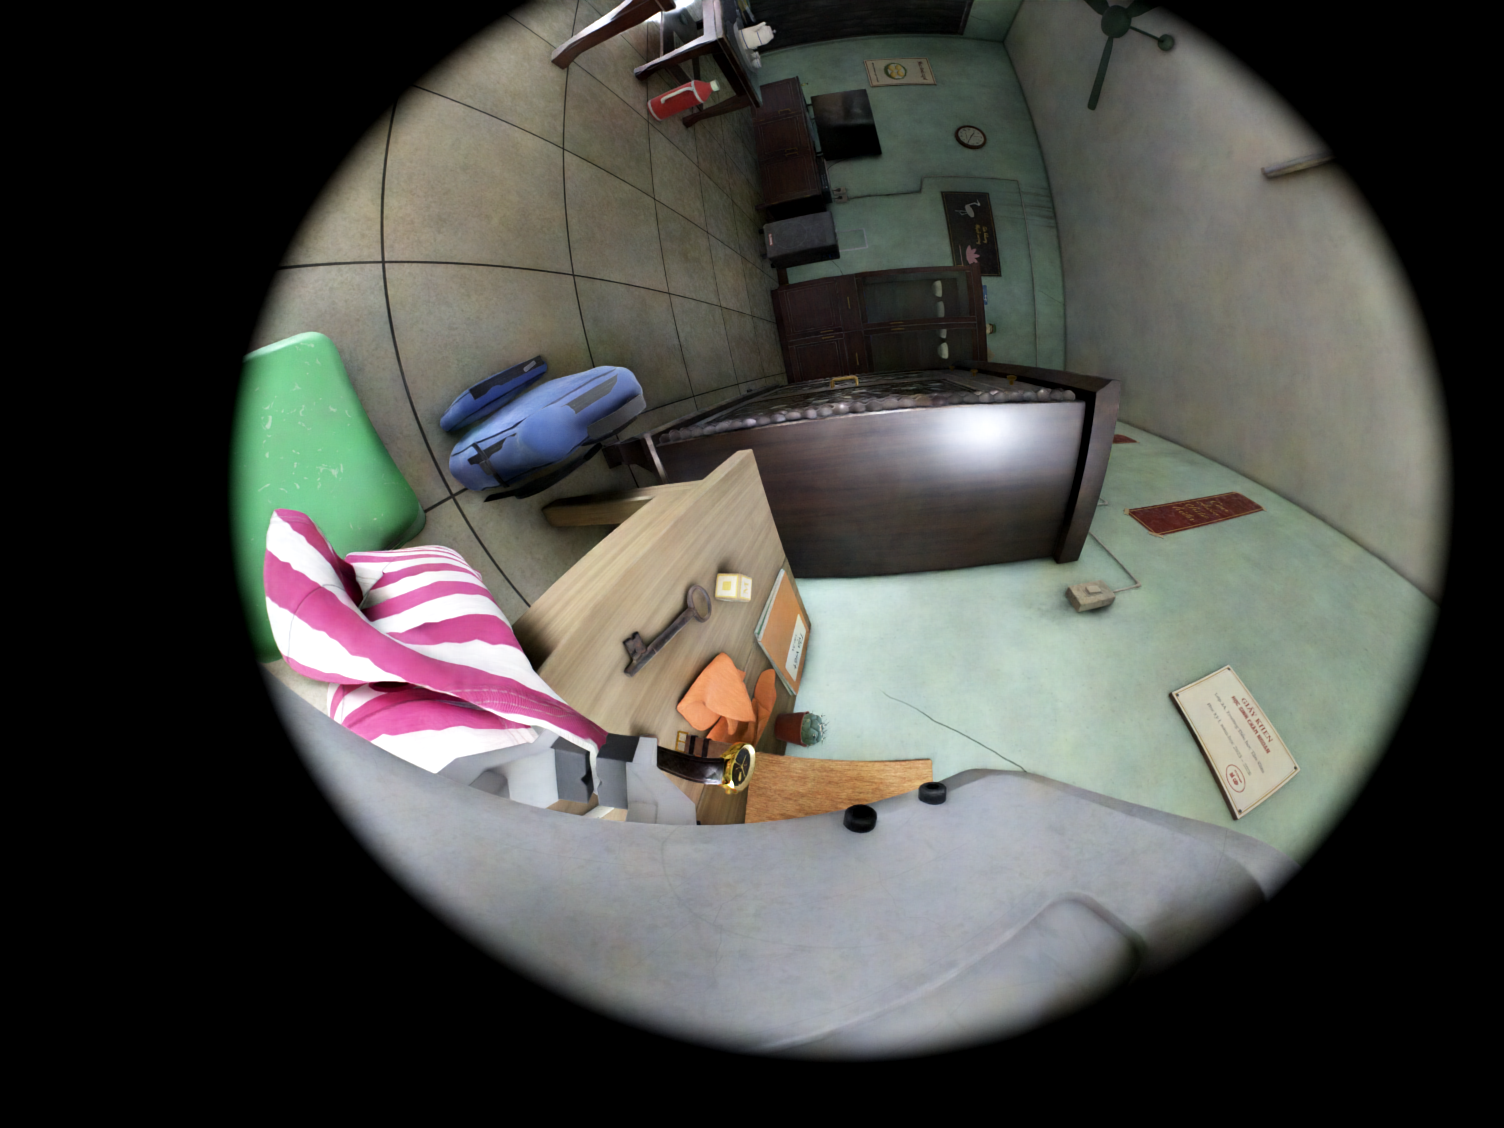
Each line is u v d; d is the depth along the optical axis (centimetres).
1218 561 53.2
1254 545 50.4
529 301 41.0
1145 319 138.1
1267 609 32.0
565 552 55.1
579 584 22.7
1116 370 187.0
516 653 6.3
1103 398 50.7
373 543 9.0
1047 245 200.9
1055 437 59.5
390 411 16.7
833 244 193.7
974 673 51.9
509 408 29.6
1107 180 103.2
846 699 51.5
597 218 52.2
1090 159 103.1
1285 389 52.1
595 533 65.4
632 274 73.9
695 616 27.0
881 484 69.2
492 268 29.0
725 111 69.7
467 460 25.7
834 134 152.9
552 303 47.5
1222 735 18.2
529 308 41.5
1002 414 58.5
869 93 130.0
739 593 32.1
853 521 74.9
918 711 46.7
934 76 108.7
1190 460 114.5
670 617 24.2
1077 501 63.6
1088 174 115.4
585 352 61.4
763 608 45.2
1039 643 54.1
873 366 249.3
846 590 81.9
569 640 13.6
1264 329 53.9
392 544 12.1
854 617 72.3
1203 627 39.6
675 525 27.4
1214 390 98.6
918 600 74.3
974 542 75.5
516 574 41.2
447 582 8.0
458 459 26.7
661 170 71.0
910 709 47.4
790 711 47.5
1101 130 74.2
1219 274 66.6
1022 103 111.7
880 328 232.1
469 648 5.6
